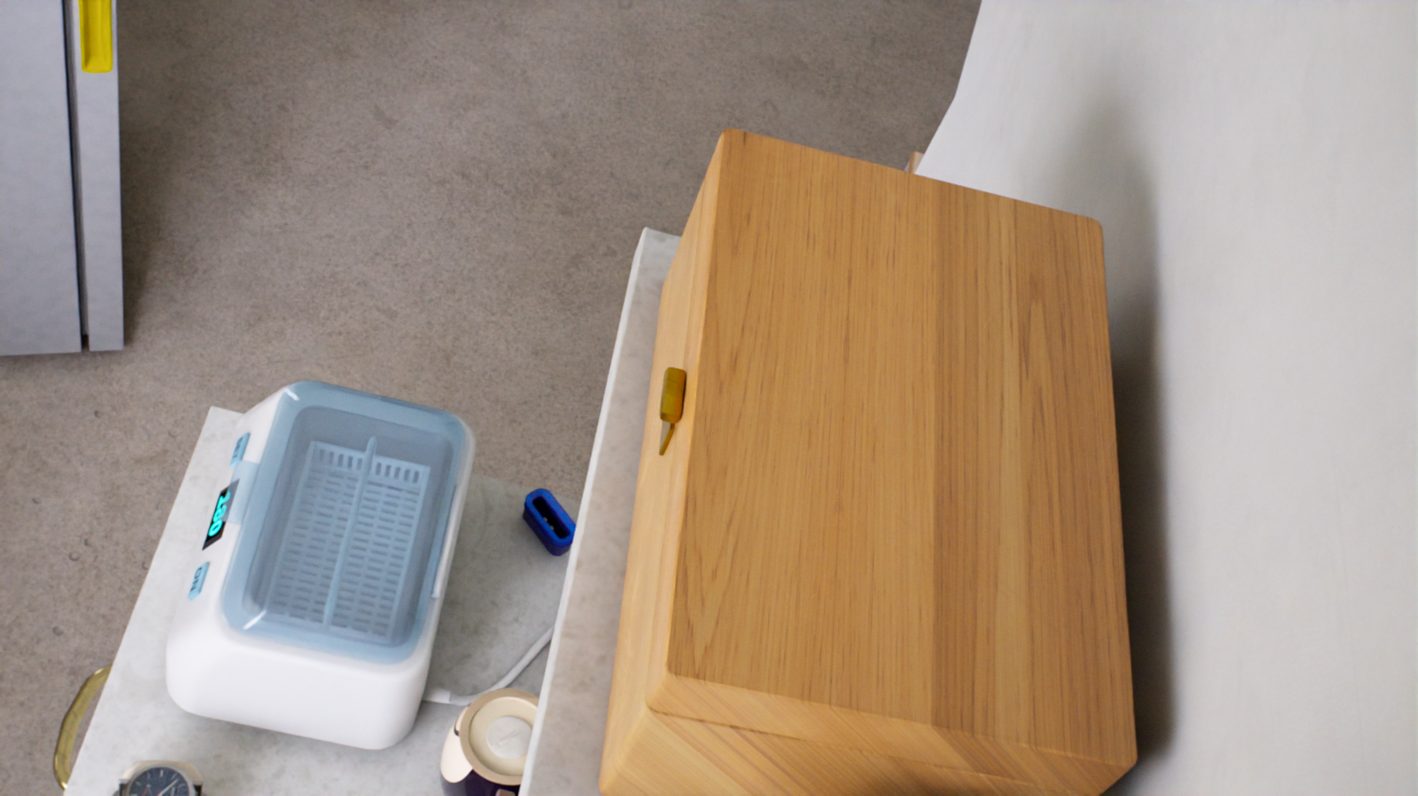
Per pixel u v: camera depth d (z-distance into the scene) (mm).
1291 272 588
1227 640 563
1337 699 488
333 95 2528
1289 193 606
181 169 2384
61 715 1925
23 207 1925
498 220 2477
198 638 1015
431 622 1043
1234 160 662
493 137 2562
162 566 1135
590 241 2499
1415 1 552
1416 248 511
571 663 647
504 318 2384
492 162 2535
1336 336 545
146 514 2085
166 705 1084
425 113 2554
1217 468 605
